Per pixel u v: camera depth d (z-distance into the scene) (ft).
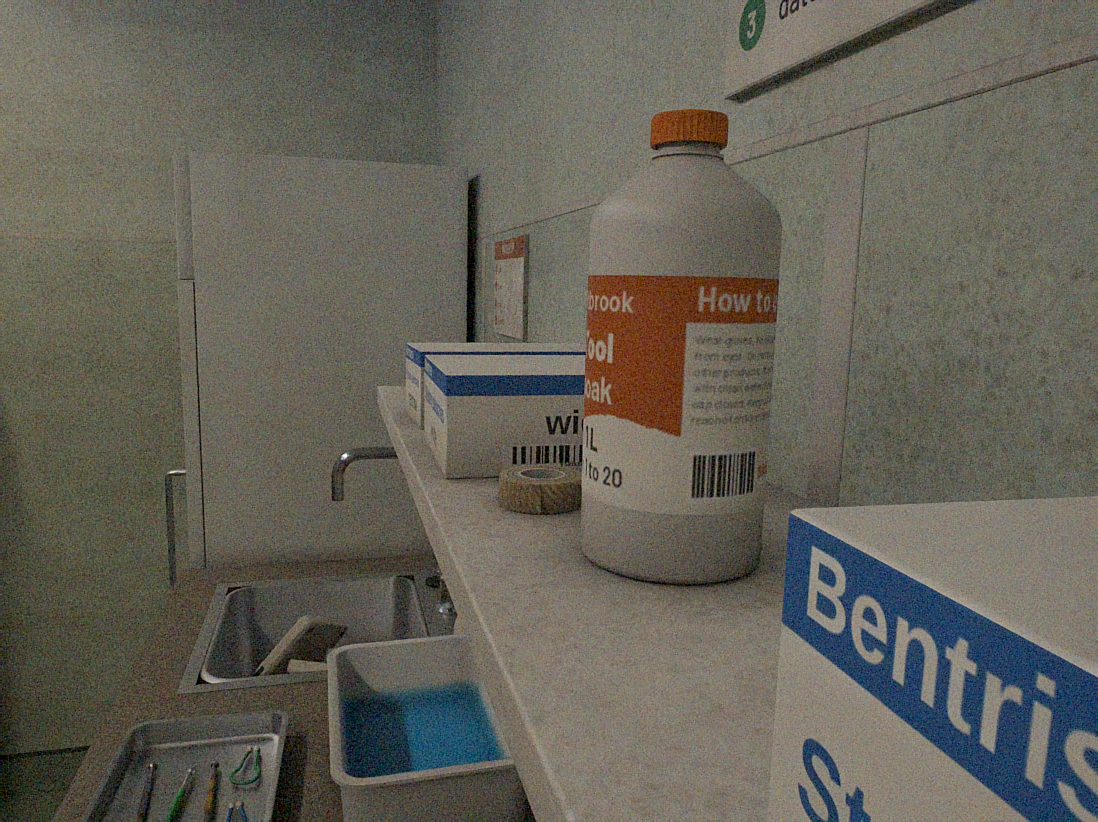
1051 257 1.158
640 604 1.147
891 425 1.495
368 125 7.611
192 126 7.234
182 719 3.350
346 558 5.767
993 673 0.302
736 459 1.203
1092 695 0.261
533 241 4.112
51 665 7.619
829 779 0.409
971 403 1.307
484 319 5.452
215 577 5.270
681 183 1.165
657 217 1.146
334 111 7.516
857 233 1.576
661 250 1.150
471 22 5.796
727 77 2.028
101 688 7.767
